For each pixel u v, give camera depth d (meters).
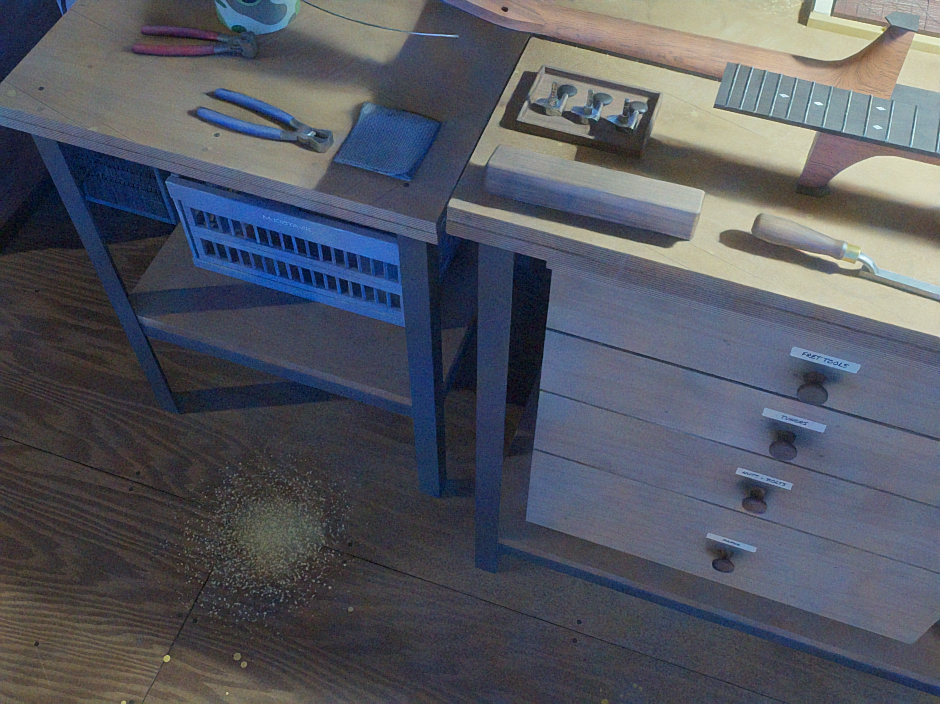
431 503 1.775
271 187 1.196
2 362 1.937
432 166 1.197
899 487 1.174
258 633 1.641
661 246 0.932
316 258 1.561
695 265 0.920
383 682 1.598
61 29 1.335
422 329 1.372
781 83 0.913
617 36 1.071
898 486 1.173
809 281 0.910
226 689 1.590
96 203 2.172
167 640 1.634
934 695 1.593
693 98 1.046
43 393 1.898
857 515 1.250
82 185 2.153
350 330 1.616
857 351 1.008
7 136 1.980
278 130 1.211
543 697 1.587
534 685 1.597
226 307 1.640
